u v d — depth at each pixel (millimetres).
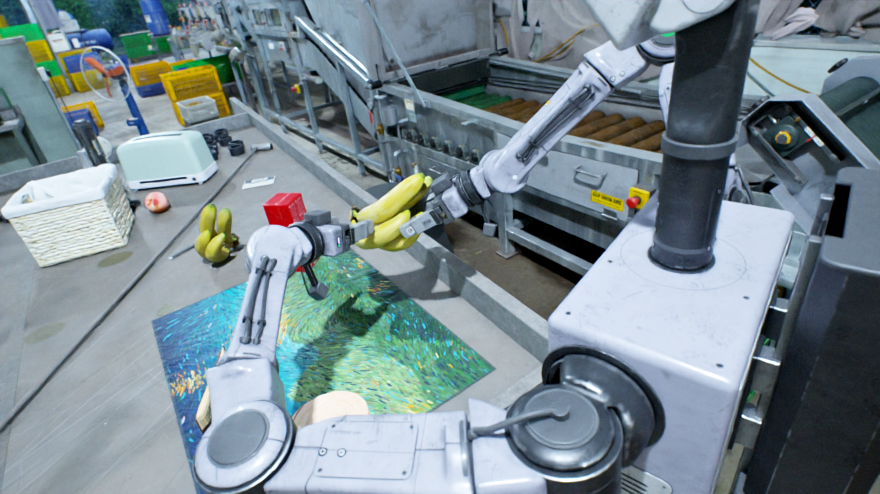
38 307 1270
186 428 849
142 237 1576
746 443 519
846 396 387
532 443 383
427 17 3056
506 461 382
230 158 2216
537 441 382
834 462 419
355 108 3470
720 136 431
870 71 1485
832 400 396
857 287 347
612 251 554
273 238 708
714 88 416
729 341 413
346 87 3427
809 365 398
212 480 411
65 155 3495
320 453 426
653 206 635
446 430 416
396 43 2998
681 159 453
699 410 403
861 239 370
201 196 1837
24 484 787
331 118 5452
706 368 391
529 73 3029
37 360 1072
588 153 1794
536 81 3000
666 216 491
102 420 891
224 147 2387
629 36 430
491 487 367
